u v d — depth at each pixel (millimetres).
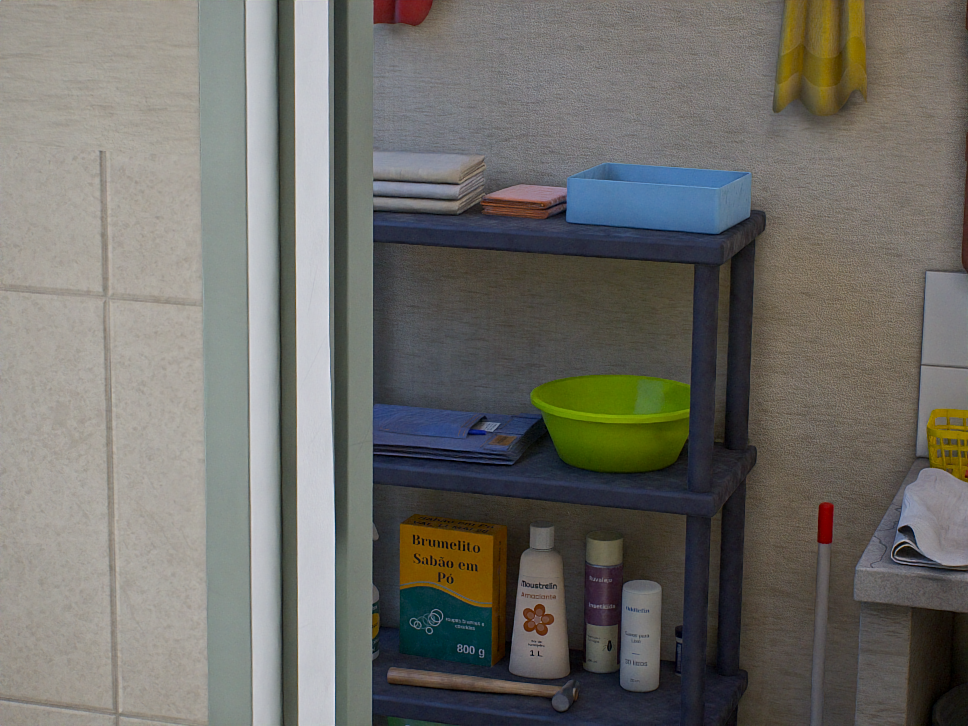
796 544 3873
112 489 1653
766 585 3903
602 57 3802
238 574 1632
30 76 1606
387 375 4030
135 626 1670
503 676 3876
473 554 3887
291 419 1656
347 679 1826
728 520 3833
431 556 3916
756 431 3853
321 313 1683
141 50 1577
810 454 3834
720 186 3692
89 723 1699
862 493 3821
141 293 1615
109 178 1604
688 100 3774
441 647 3944
